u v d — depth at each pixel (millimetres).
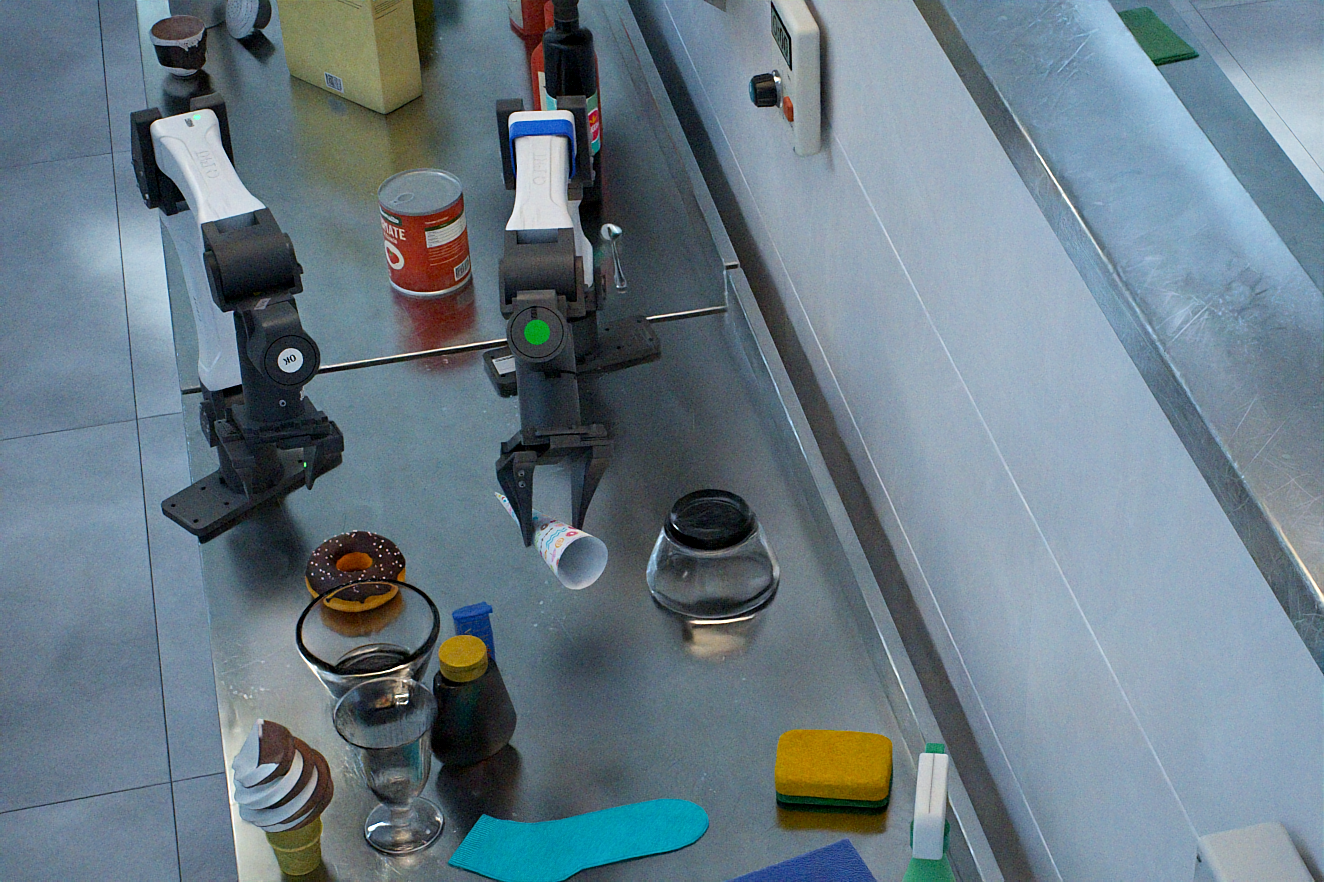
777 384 2885
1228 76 5311
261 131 3420
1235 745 1778
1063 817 2246
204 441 2895
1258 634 1698
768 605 2685
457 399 2960
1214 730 1816
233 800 2459
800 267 2952
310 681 2589
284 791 2290
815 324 2924
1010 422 2198
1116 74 2060
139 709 3823
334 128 3427
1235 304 1809
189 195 2513
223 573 2718
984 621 2400
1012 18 2131
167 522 4163
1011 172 2071
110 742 3768
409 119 3446
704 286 3142
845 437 2868
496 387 2978
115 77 5278
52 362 4503
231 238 2429
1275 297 1817
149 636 3949
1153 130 1993
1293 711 1659
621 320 3067
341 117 3449
